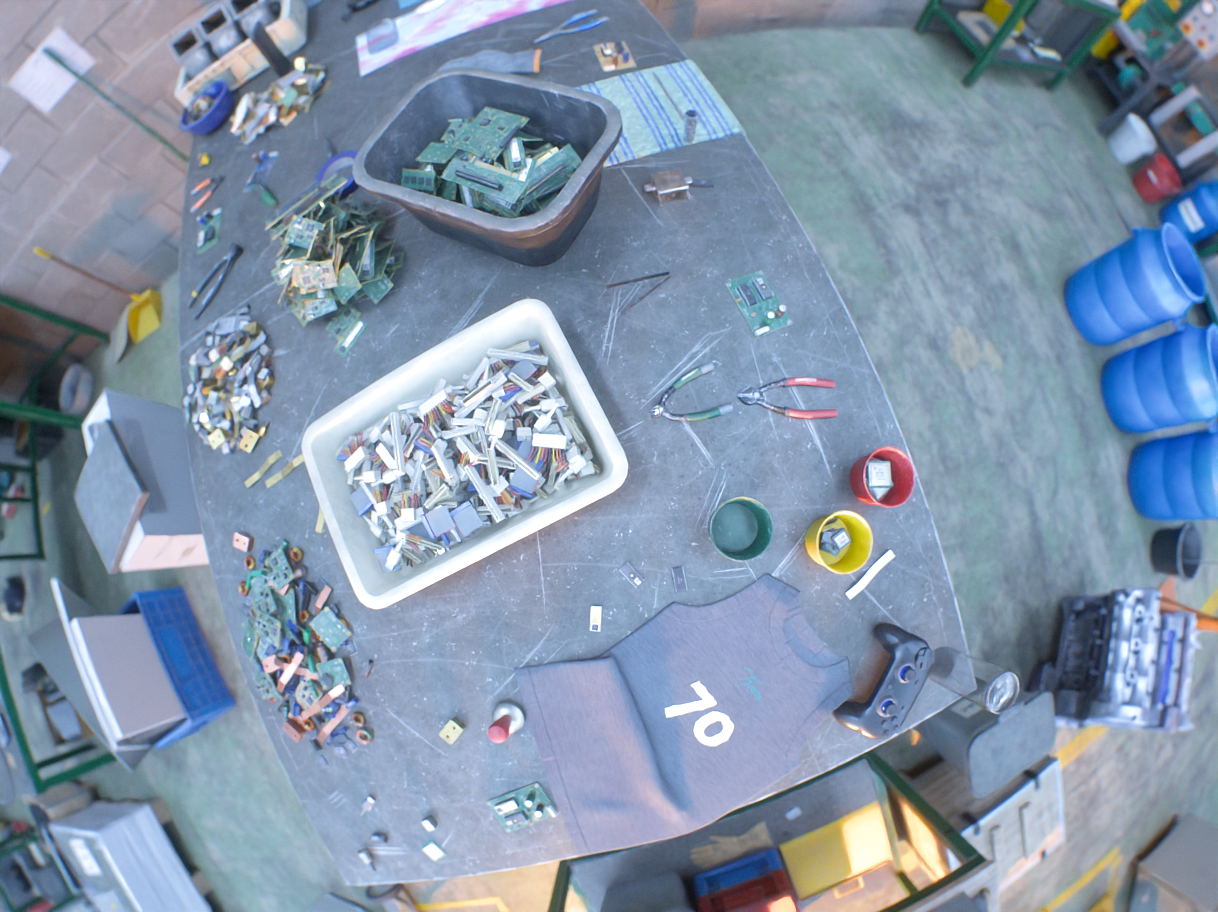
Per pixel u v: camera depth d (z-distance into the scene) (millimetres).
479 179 550
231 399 668
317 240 572
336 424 613
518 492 620
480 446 625
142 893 1028
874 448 665
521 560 665
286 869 1450
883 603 646
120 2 463
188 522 1049
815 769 628
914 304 1578
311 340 703
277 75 777
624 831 624
